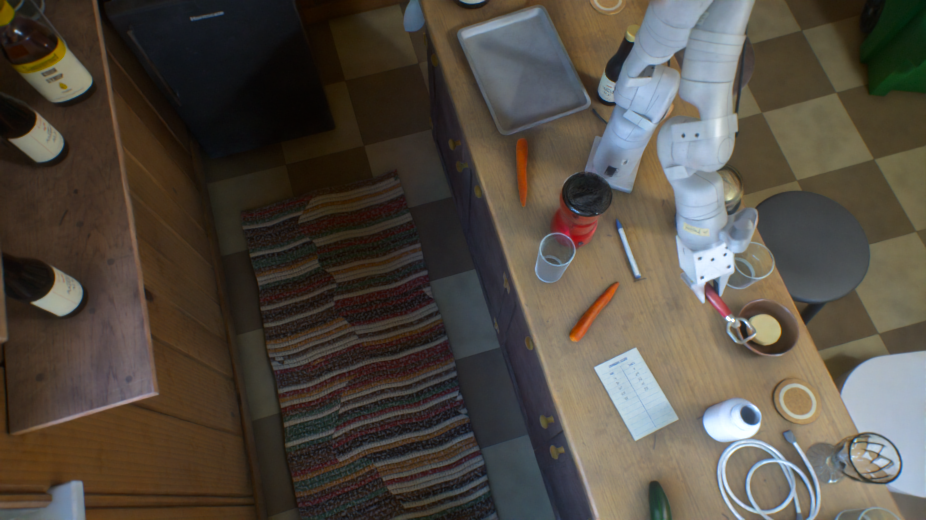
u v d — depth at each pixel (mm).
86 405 1012
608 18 1688
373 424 2248
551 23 1657
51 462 1088
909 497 2191
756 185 2554
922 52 2393
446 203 2528
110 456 1278
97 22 1243
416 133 2628
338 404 2270
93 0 1258
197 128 2344
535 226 1500
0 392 1010
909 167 2579
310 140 2615
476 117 1594
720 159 960
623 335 1417
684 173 1012
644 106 1241
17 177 1136
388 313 2376
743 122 2645
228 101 2256
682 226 1077
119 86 1921
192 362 1864
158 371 1612
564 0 1706
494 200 1522
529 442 2236
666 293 1449
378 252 2453
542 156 1560
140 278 1088
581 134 1579
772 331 1390
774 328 1392
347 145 2609
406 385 2291
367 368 2311
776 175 2568
